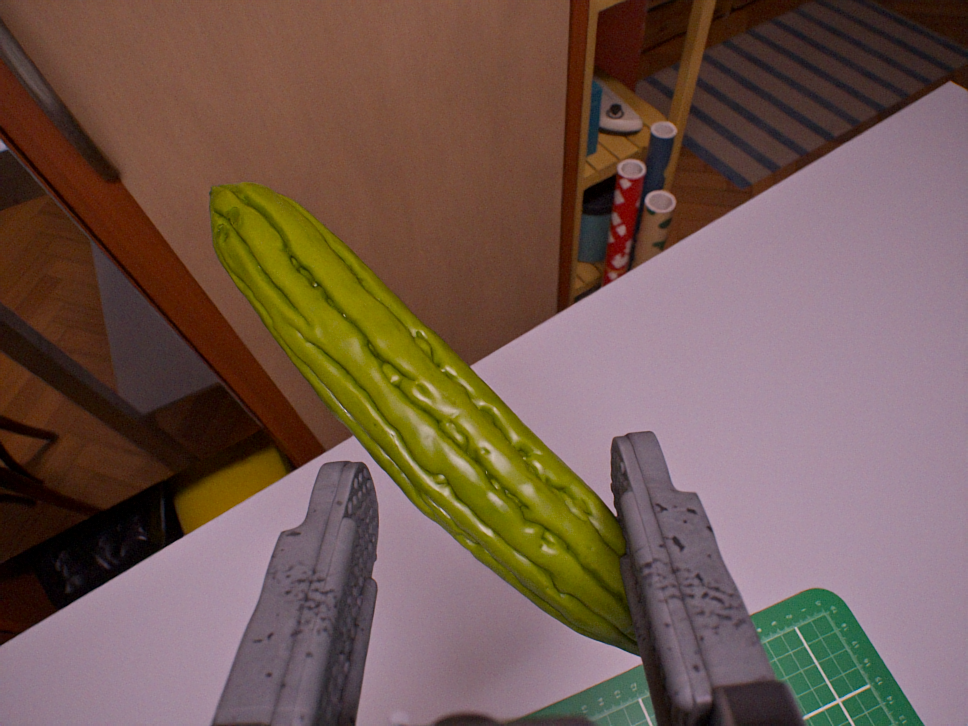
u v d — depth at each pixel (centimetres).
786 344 43.9
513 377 43.8
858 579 35.0
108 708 33.7
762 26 205.7
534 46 58.4
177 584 37.2
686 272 48.0
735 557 36.2
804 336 44.2
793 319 45.1
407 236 67.5
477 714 6.9
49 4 35.6
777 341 44.1
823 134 174.3
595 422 41.5
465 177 66.0
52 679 34.6
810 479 38.4
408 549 37.6
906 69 188.7
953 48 193.5
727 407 41.5
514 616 35.1
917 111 57.0
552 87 63.6
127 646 35.4
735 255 48.7
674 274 48.0
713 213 160.4
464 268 77.6
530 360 44.5
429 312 80.2
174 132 45.2
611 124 85.7
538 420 41.8
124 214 47.4
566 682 33.1
